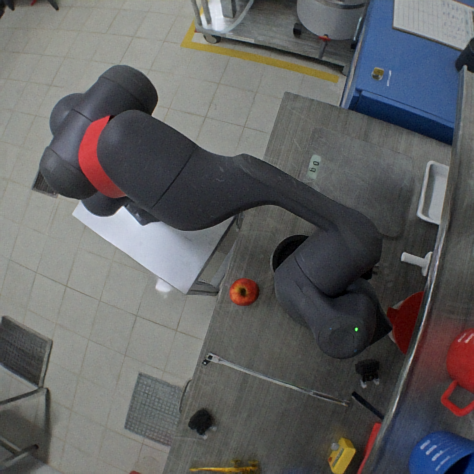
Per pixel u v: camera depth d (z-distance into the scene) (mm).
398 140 993
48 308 1831
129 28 2095
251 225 975
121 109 513
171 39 2058
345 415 881
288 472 862
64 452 1693
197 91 1986
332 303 543
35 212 1924
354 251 527
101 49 2080
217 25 1871
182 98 1983
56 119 572
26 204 1936
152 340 1781
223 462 875
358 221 536
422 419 540
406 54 974
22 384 1767
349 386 894
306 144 1003
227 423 894
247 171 488
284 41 1833
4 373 1780
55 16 2168
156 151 455
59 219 1908
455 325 563
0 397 1757
